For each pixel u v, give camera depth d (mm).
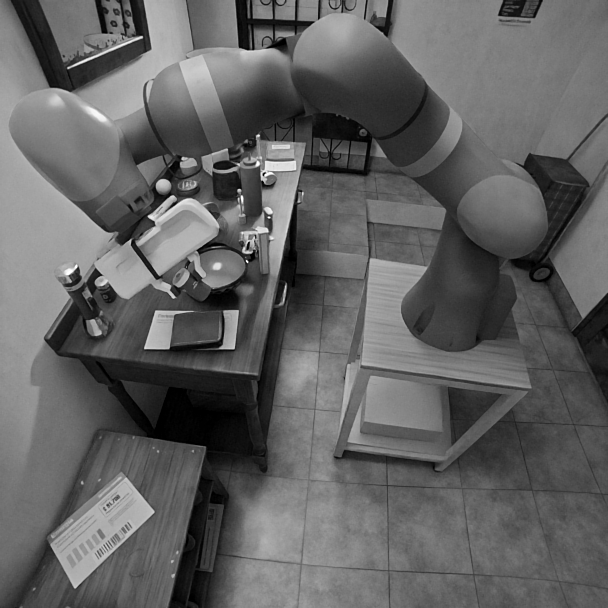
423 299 869
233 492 1268
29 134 400
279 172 1227
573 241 1861
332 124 2212
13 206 583
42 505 708
